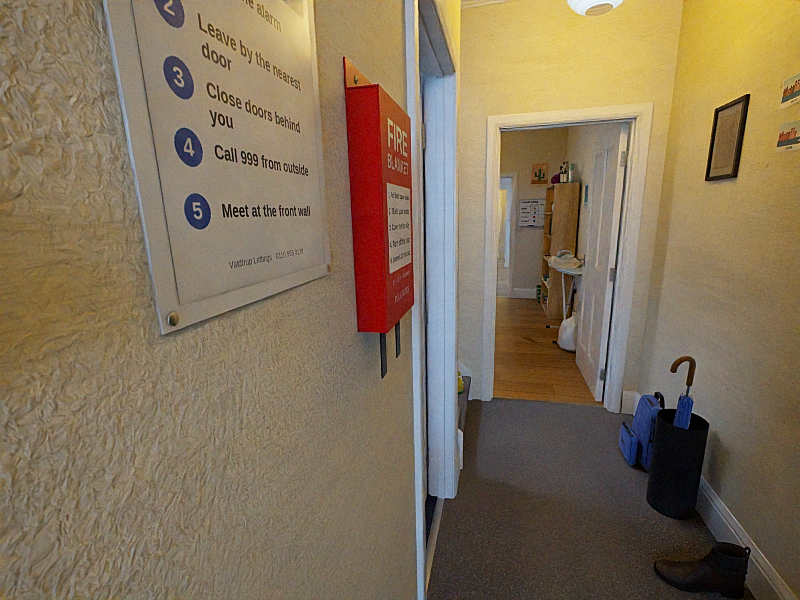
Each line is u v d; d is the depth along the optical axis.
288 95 0.348
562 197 4.877
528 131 6.042
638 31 2.297
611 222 2.693
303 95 0.375
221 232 0.269
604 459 2.287
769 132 1.477
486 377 2.996
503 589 1.517
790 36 1.383
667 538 1.729
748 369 1.559
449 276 1.749
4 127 0.153
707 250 1.889
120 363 0.203
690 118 2.097
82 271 0.183
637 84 2.356
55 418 0.174
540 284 6.509
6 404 0.156
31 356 0.164
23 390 0.161
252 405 0.315
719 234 1.790
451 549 1.704
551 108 2.498
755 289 1.531
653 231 2.509
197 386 0.256
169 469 0.236
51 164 0.169
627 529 1.783
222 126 0.267
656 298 2.472
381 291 0.526
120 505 0.205
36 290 0.165
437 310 1.787
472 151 2.674
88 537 0.189
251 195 0.300
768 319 1.453
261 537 0.333
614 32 2.327
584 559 1.637
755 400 1.512
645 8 2.265
